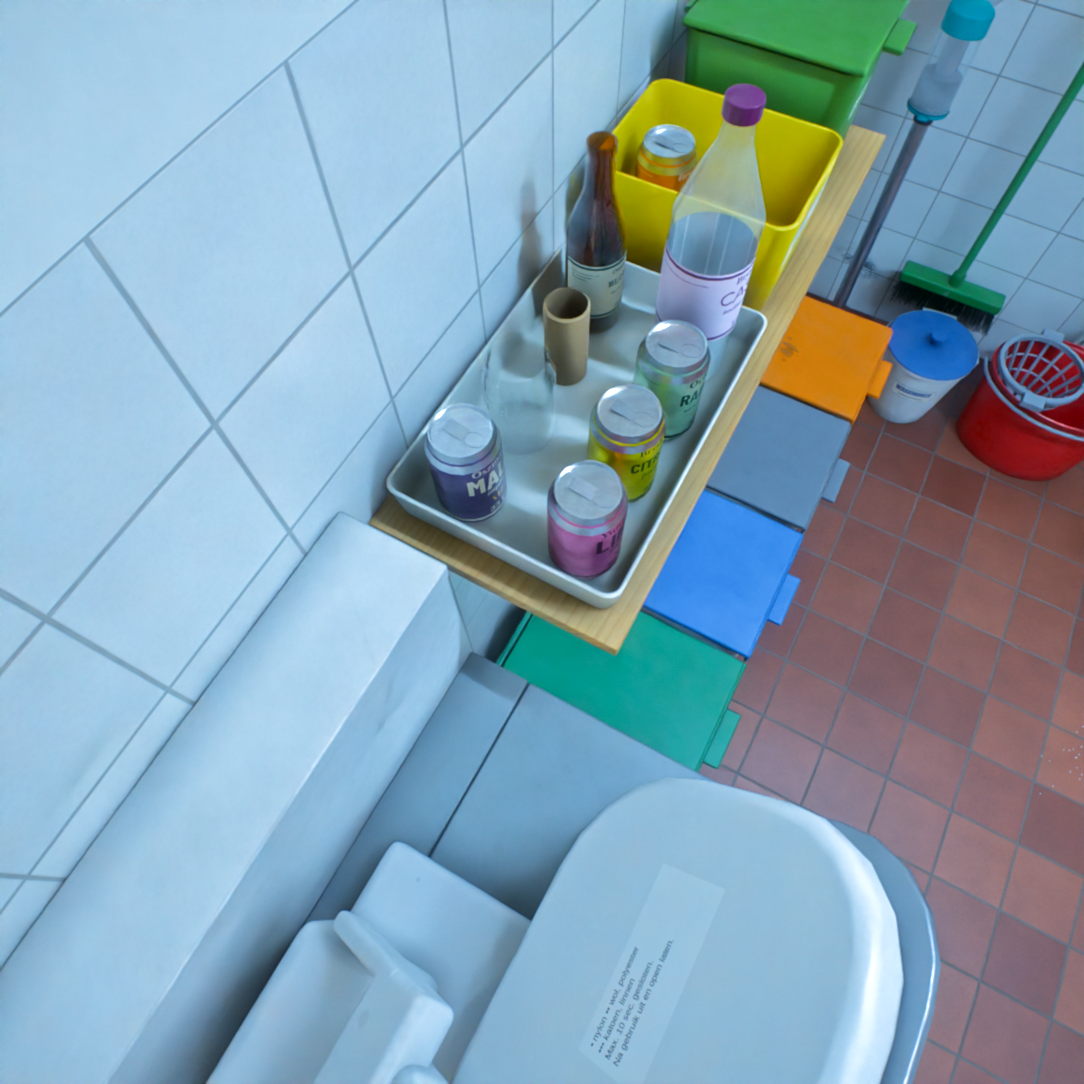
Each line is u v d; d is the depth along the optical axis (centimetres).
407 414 70.0
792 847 38.9
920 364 186.7
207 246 40.2
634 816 48.6
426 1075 43.2
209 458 48.0
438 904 68.5
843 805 163.3
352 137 46.6
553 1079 40.2
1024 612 182.1
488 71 56.7
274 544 59.3
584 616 67.4
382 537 64.6
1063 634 179.3
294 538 61.6
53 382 35.4
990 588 185.1
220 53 35.5
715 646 130.1
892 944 34.0
